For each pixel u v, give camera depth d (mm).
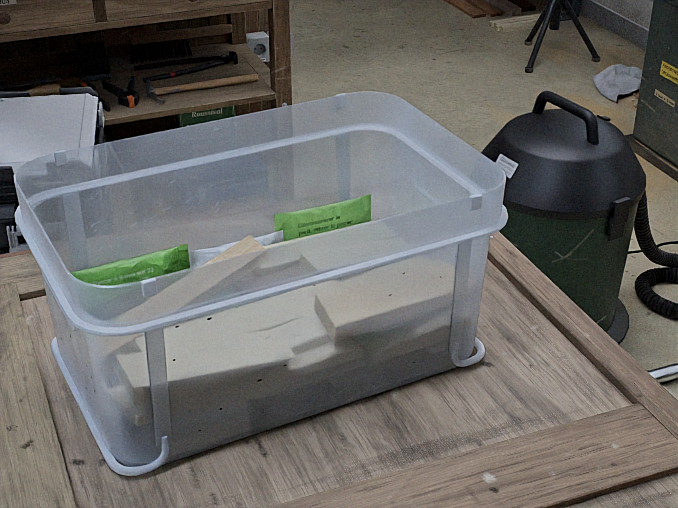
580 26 4106
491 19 4584
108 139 2968
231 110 3000
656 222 3099
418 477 814
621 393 913
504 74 4058
